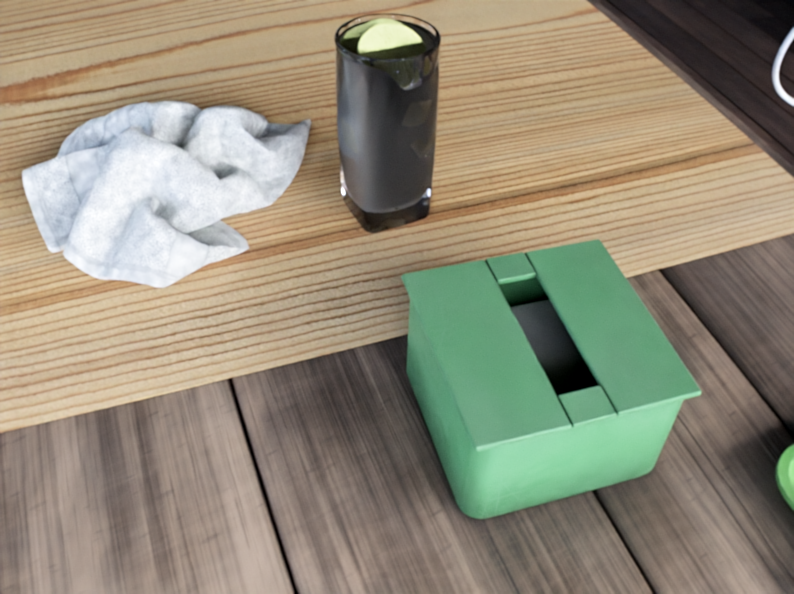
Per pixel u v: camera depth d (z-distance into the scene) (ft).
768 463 1.532
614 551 1.402
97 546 1.398
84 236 1.875
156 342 1.751
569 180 2.180
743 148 2.315
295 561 1.390
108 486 1.490
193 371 1.694
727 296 1.870
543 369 1.499
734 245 1.998
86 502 1.463
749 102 7.177
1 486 1.480
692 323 1.808
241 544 1.412
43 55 2.693
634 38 2.807
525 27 2.834
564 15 2.916
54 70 2.614
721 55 7.825
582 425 1.294
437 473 1.525
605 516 1.455
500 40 2.756
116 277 1.831
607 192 2.145
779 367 1.711
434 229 2.027
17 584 1.337
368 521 1.450
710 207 2.108
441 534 1.431
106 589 1.339
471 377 1.357
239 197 2.000
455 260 1.947
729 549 1.399
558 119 2.398
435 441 1.534
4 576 1.346
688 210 2.097
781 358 1.730
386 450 1.563
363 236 2.006
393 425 1.605
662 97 2.510
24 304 1.828
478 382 1.350
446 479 1.516
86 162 2.065
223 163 2.093
